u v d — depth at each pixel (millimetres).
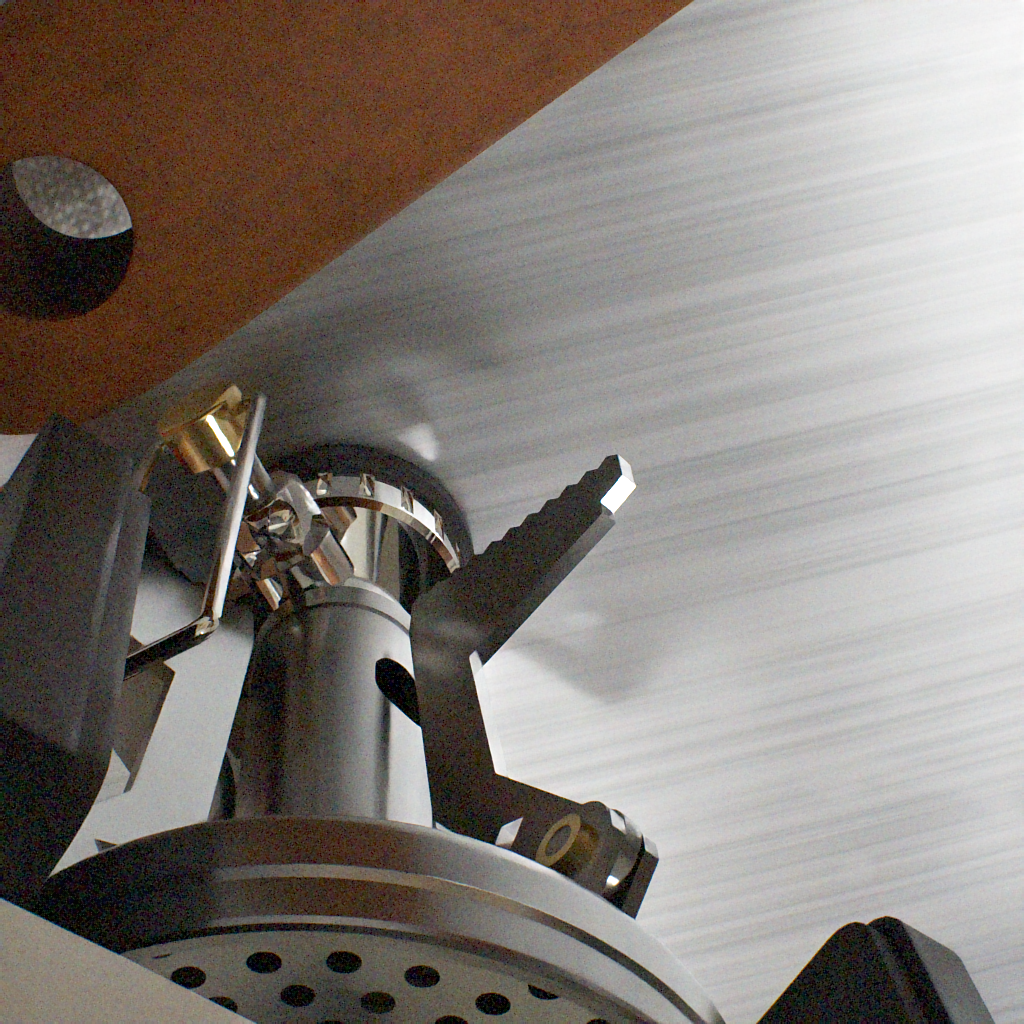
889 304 176
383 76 130
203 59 128
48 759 81
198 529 181
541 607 186
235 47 128
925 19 166
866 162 171
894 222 173
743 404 179
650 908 199
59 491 105
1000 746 194
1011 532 185
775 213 172
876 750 193
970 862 199
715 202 171
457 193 170
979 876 200
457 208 171
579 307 175
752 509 183
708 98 168
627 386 178
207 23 128
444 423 178
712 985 203
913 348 177
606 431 179
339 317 174
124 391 139
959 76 168
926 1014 122
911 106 169
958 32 166
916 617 188
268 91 129
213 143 130
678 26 165
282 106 130
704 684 190
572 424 179
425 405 178
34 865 84
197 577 183
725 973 203
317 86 129
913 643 189
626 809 195
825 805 195
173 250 134
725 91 168
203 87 129
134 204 132
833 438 180
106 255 146
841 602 187
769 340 177
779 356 177
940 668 190
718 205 172
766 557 185
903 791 195
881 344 177
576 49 131
